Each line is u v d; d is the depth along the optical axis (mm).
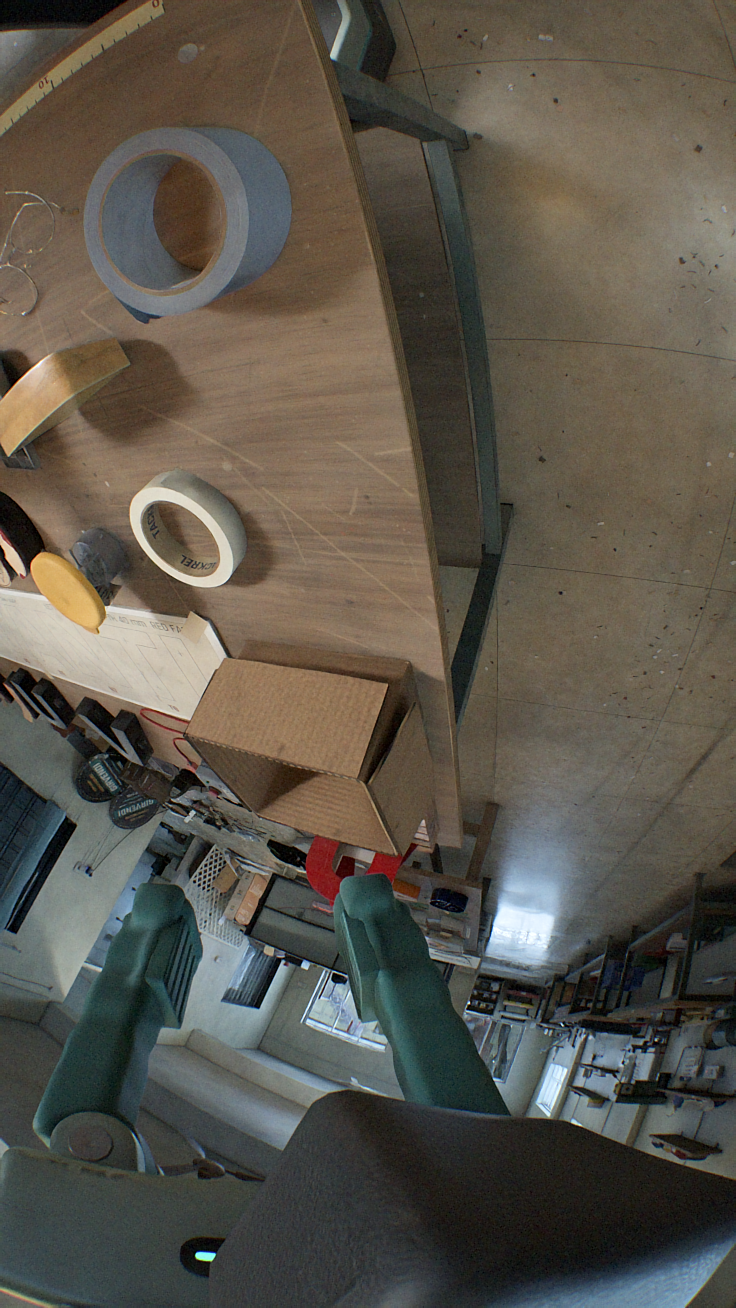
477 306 704
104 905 4499
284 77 144
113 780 4423
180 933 127
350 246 215
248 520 395
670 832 1987
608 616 1300
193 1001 5960
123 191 188
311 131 168
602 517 1100
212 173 164
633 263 664
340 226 207
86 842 4303
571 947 4278
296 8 107
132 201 202
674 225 567
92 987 99
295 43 126
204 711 454
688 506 971
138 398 340
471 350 767
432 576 368
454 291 859
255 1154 2497
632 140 477
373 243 214
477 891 1904
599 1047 4055
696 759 1559
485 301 851
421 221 615
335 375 278
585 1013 3283
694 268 609
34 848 3595
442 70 497
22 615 741
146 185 199
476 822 2585
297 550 400
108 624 620
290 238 220
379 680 441
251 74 144
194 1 103
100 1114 58
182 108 165
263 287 248
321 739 401
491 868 3068
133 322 290
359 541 369
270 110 161
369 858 655
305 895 5690
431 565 362
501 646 1555
